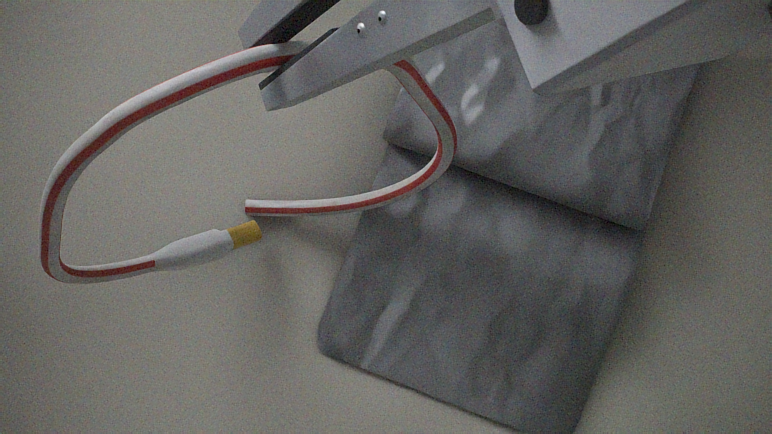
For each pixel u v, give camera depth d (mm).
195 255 477
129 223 502
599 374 490
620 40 194
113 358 492
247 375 491
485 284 487
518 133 488
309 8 285
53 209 337
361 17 269
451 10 247
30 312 496
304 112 509
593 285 486
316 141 507
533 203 496
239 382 490
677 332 493
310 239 500
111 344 493
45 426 488
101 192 504
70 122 509
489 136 487
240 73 293
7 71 513
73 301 496
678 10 186
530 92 493
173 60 513
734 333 492
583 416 487
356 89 511
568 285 486
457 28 255
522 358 488
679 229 500
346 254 491
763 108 508
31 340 494
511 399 486
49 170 506
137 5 518
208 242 482
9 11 518
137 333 494
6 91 512
